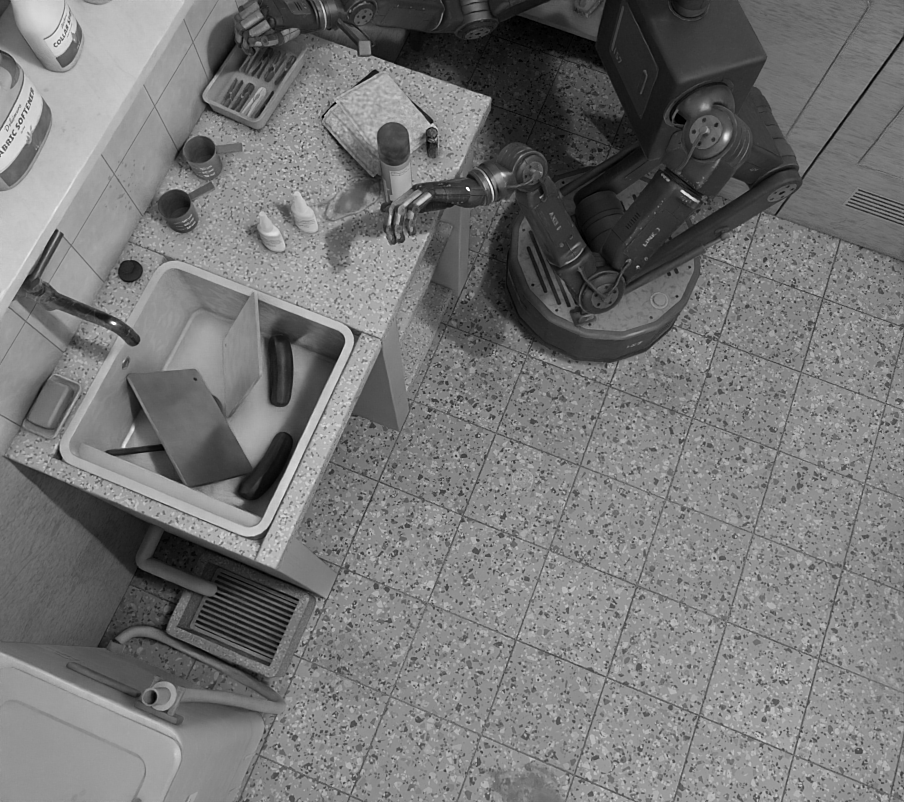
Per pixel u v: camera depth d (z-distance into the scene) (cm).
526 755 218.5
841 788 217.0
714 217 204.1
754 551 234.5
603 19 163.6
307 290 162.2
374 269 163.7
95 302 160.8
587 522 236.2
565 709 221.6
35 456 151.9
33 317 145.1
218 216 166.5
